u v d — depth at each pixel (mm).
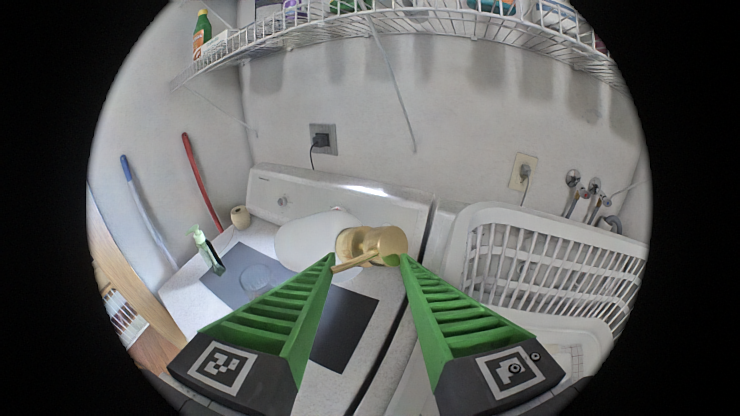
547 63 343
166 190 596
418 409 102
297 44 602
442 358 54
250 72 737
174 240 655
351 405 300
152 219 545
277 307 79
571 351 254
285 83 706
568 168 448
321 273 119
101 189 303
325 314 464
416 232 558
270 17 244
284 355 52
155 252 562
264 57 675
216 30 550
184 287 476
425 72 515
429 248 534
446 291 102
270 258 610
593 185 410
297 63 644
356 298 504
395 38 490
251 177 783
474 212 300
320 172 717
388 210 583
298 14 308
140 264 486
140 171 466
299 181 689
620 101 246
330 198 647
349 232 183
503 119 488
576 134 391
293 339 60
